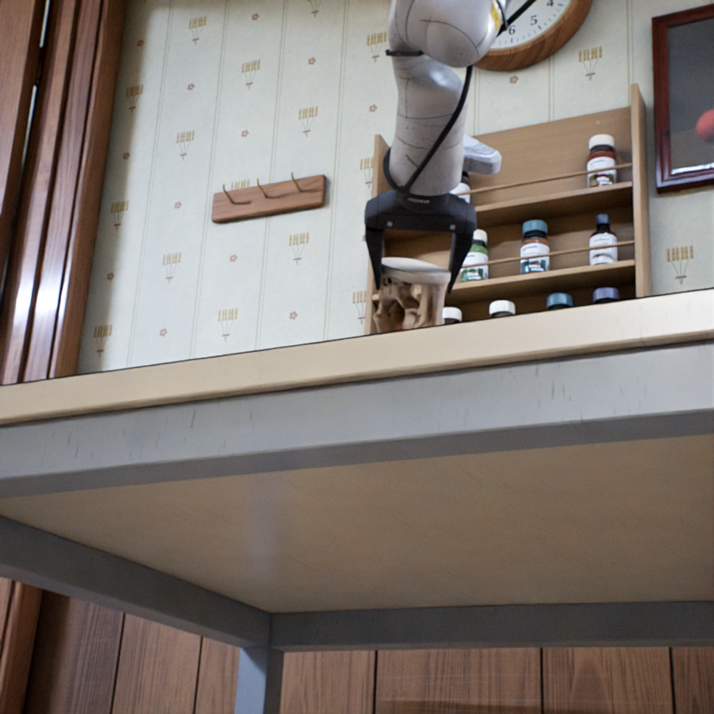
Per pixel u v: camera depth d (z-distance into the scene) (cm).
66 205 234.9
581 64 210.0
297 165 226.7
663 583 141.6
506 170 207.3
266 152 230.8
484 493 110.9
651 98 202.2
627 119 201.6
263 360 88.3
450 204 129.1
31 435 96.5
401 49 118.8
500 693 176.7
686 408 74.7
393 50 118.8
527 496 111.1
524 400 79.4
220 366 89.8
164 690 198.1
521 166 206.4
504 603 158.3
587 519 117.4
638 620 151.3
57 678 206.9
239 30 244.8
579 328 78.5
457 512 117.6
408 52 117.5
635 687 169.8
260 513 121.6
